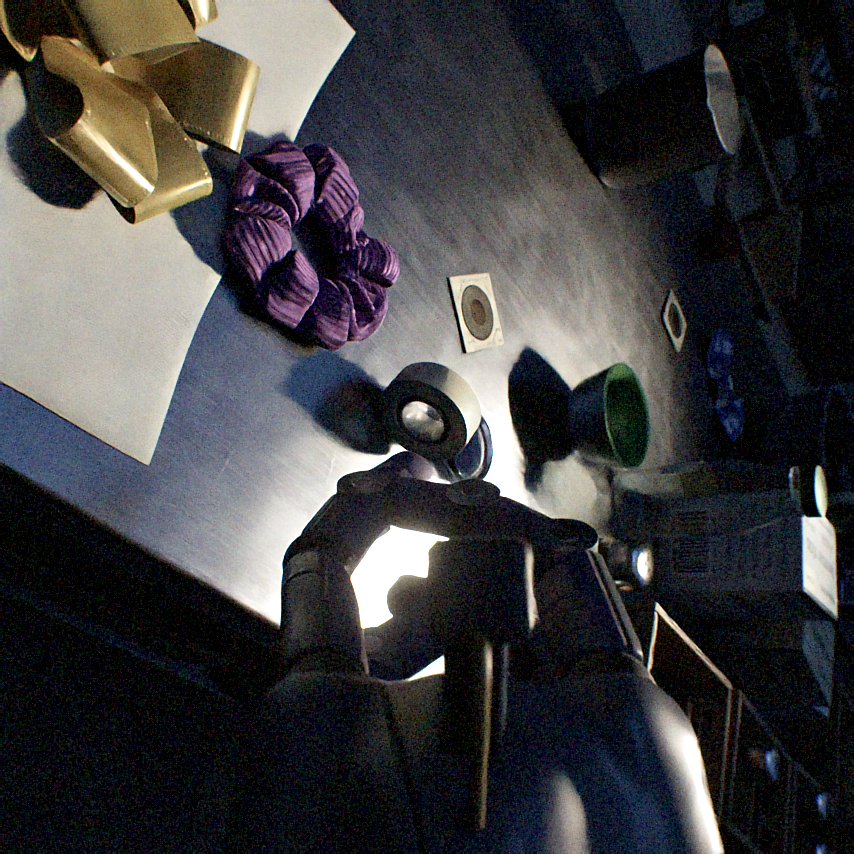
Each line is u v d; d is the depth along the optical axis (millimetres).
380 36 485
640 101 663
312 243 420
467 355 528
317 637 203
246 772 175
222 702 1424
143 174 289
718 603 751
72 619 955
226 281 372
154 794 1302
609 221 737
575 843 150
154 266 341
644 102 660
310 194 391
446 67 540
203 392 356
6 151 295
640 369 763
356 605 225
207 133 341
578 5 727
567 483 623
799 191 5820
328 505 268
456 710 151
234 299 375
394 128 487
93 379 314
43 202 305
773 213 2133
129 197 290
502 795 149
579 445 599
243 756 178
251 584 367
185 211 356
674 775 166
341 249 418
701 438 886
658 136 663
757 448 1021
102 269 322
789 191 4955
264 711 181
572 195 679
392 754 160
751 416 1053
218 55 335
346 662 197
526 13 642
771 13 4489
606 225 731
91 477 310
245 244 360
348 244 417
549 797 151
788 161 5661
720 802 652
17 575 862
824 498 610
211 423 358
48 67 288
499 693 149
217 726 1411
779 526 692
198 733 1379
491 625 128
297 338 405
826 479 1030
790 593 674
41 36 292
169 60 331
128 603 1005
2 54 288
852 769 1165
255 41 401
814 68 4796
